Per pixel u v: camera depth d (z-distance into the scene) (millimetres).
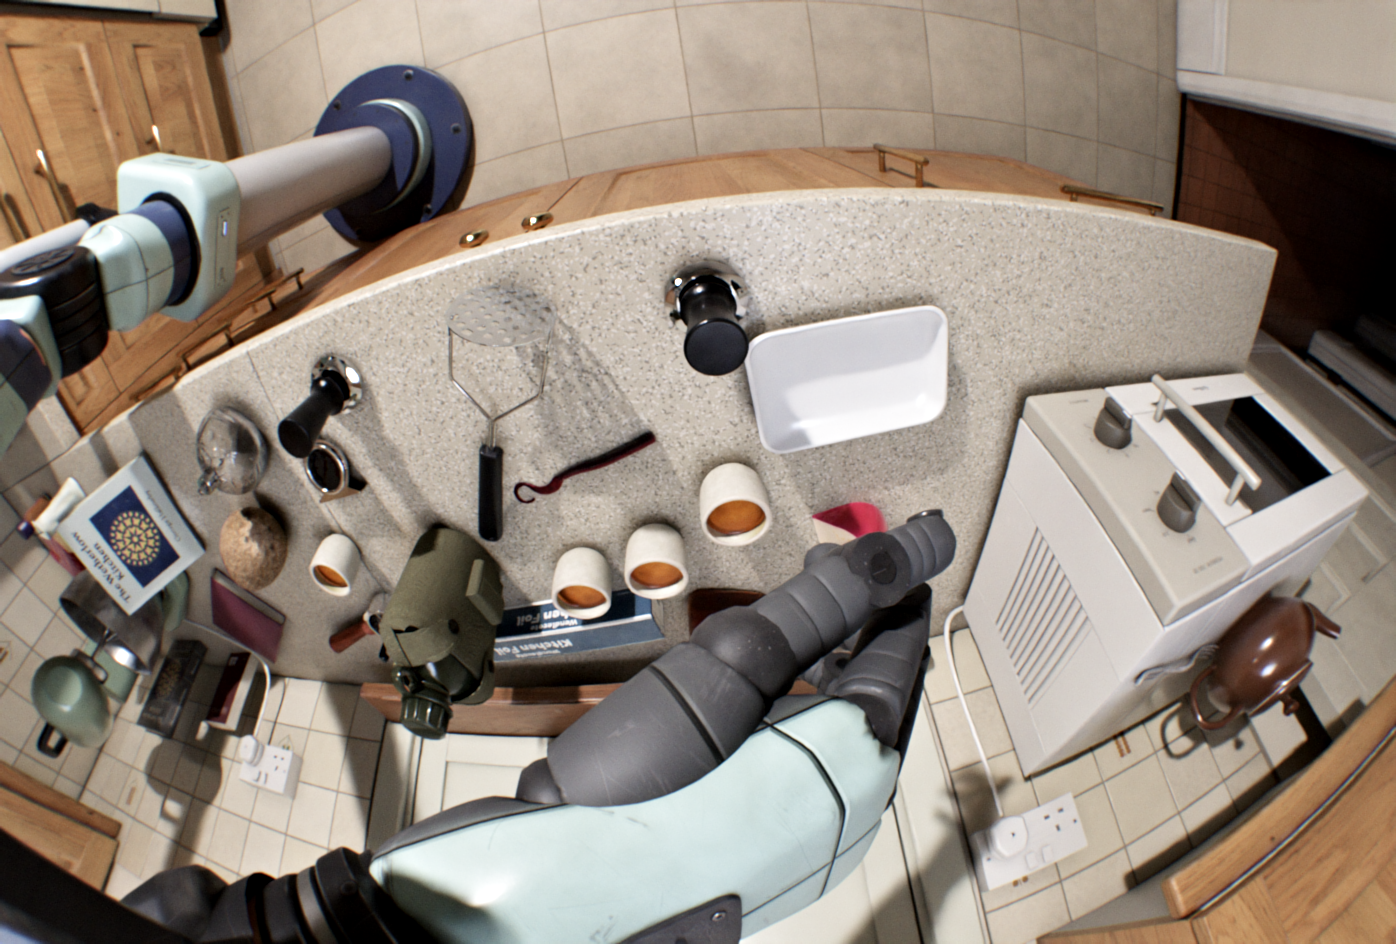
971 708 628
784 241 375
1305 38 356
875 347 428
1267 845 160
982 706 626
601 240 364
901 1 826
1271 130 828
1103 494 348
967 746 585
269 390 394
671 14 856
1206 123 890
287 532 512
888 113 1033
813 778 79
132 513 389
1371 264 1086
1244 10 467
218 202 369
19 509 412
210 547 520
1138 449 376
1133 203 434
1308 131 776
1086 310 416
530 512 518
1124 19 736
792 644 99
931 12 838
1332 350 1298
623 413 458
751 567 592
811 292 403
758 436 484
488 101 940
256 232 507
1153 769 453
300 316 381
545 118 994
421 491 491
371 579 570
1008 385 468
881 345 427
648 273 384
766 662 95
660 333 416
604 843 65
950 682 668
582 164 1082
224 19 551
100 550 348
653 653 686
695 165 842
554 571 574
